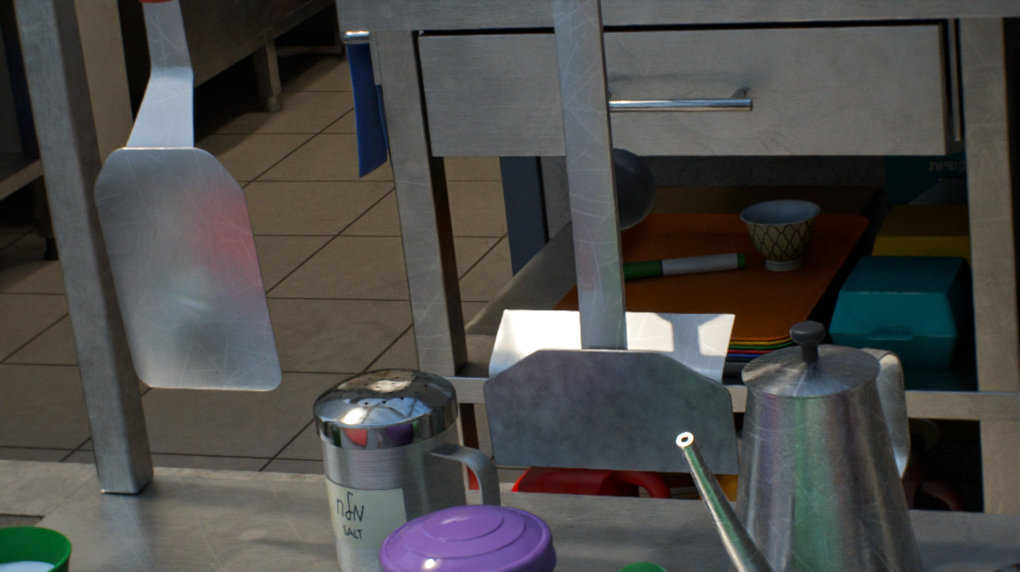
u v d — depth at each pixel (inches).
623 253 107.10
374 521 48.65
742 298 100.70
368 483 48.41
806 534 44.05
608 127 46.21
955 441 111.24
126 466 54.61
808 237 102.69
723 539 42.77
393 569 44.01
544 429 48.35
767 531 44.43
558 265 110.62
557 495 52.35
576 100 46.18
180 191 49.38
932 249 99.28
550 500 52.15
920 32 87.20
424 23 93.35
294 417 150.91
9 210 199.77
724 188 116.21
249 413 152.34
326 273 176.03
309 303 170.37
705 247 107.17
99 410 54.34
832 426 43.69
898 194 109.43
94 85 193.11
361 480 48.45
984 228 89.73
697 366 46.91
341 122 213.93
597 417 47.83
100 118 194.14
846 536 44.01
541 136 93.49
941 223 100.65
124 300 51.03
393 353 159.42
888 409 47.49
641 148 92.28
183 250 49.99
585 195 46.68
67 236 53.07
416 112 95.84
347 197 192.87
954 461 111.59
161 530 52.88
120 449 54.50
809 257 104.49
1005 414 91.77
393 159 96.87
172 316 50.81
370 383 49.02
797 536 44.11
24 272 183.95
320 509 53.01
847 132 89.37
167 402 155.62
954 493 97.83
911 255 99.57
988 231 89.72
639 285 103.52
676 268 103.85
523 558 43.77
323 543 51.37
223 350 50.76
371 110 103.51
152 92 49.62
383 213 187.93
